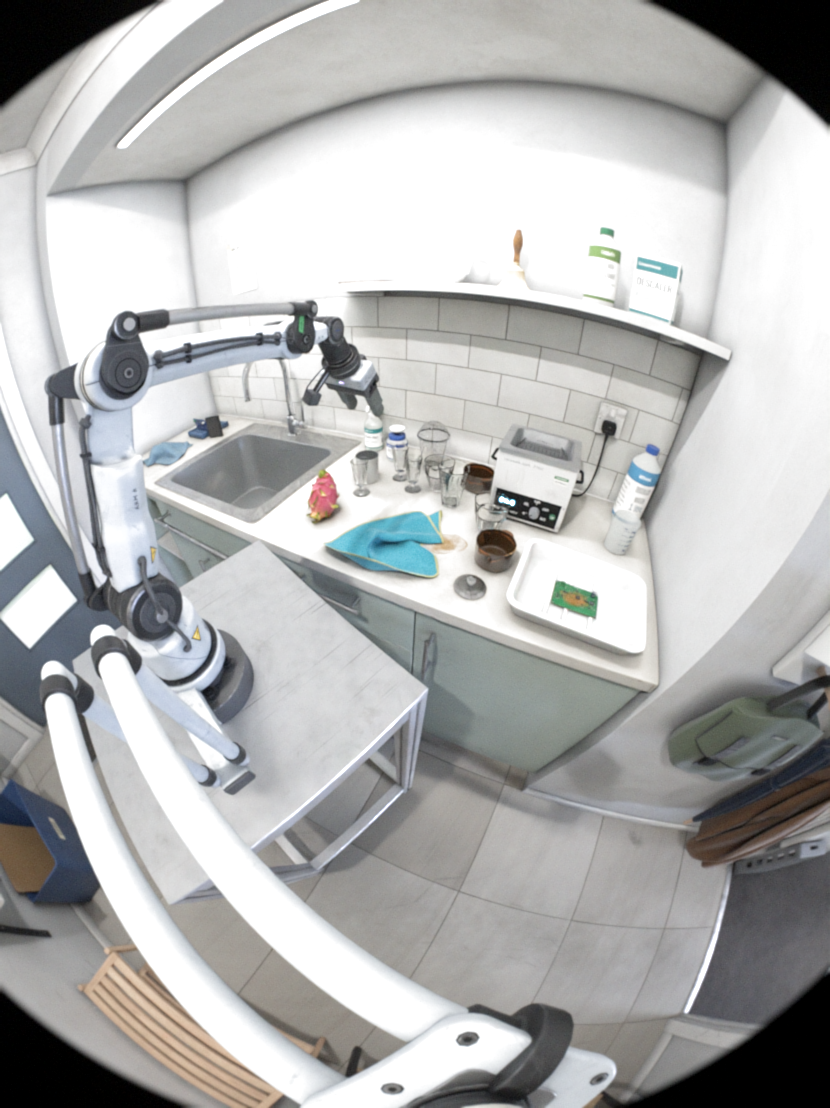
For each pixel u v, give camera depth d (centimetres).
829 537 20.4
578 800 96.3
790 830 28.2
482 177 53.5
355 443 117.7
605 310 51.6
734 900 47.3
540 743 86.5
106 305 78.2
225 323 114.6
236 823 32.1
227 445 124.2
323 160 60.5
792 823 28.0
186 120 32.1
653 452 71.7
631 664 54.0
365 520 85.0
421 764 118.6
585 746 72.7
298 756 40.2
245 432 129.7
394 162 56.9
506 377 87.6
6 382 61.5
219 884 6.1
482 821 100.7
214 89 23.0
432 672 85.6
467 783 112.4
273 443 125.8
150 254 82.1
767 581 28.6
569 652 57.0
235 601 60.0
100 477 24.0
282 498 91.8
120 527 26.7
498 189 54.5
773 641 31.3
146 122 24.1
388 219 70.1
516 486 78.7
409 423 111.1
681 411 68.6
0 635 80.8
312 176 65.3
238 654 46.7
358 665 51.4
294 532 81.4
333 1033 33.8
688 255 44.2
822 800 24.7
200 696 37.2
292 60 20.1
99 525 26.6
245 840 30.6
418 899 79.1
